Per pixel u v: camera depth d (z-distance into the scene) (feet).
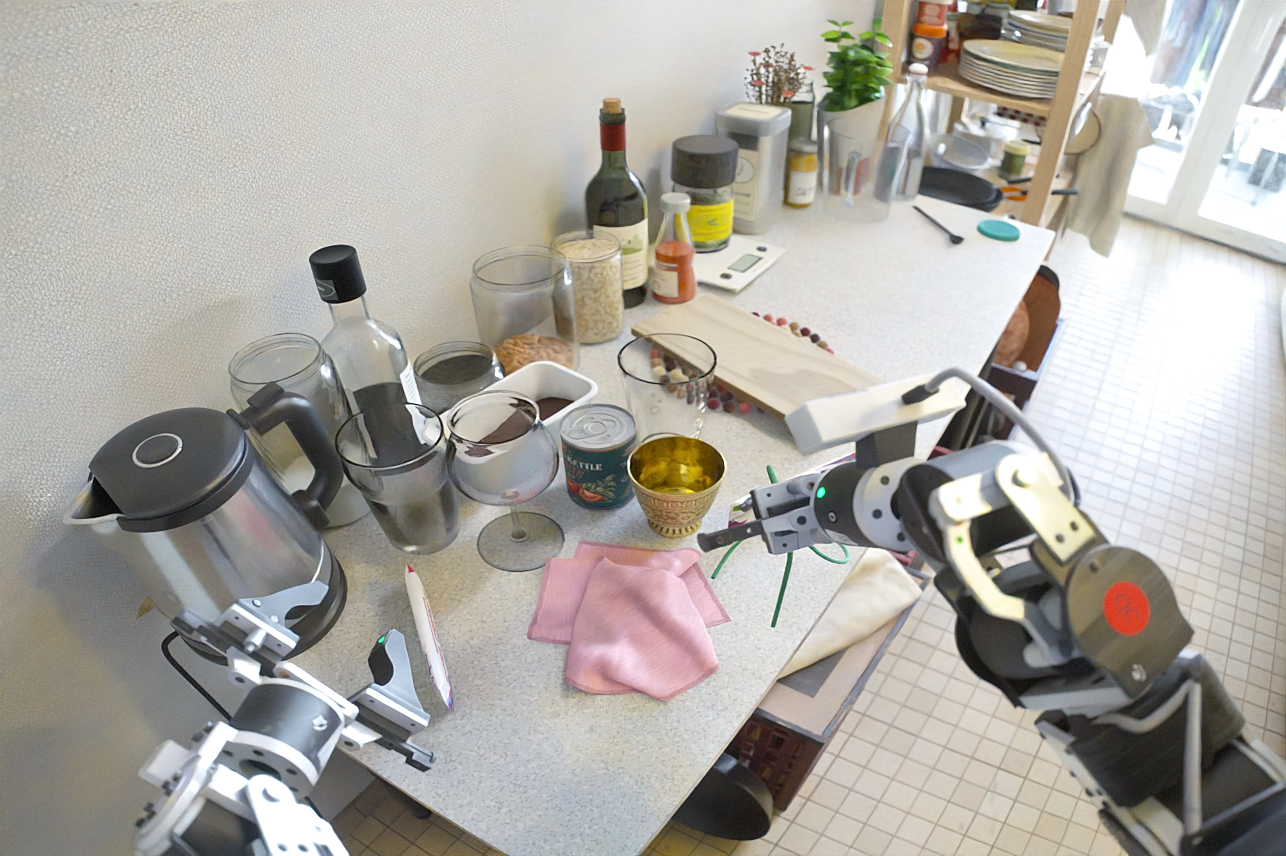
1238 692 4.353
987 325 3.399
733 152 3.391
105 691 2.171
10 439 1.652
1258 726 4.149
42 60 1.349
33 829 2.078
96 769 2.226
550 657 2.115
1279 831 0.753
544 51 2.651
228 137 1.830
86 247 1.637
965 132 6.928
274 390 1.887
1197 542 5.395
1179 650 1.001
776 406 2.804
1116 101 6.357
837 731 4.301
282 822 1.007
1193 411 6.634
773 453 2.754
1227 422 6.510
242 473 1.752
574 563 2.342
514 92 2.638
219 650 1.390
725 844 3.815
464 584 2.308
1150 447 6.250
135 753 2.361
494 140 2.679
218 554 1.743
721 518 2.520
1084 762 1.010
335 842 1.109
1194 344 7.511
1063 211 7.412
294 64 1.878
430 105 2.357
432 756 1.461
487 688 2.032
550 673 2.074
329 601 2.128
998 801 3.933
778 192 3.985
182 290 1.931
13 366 1.593
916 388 1.277
